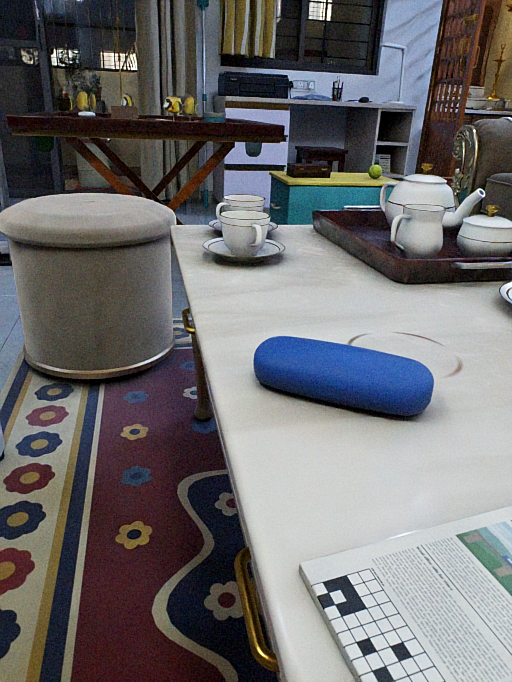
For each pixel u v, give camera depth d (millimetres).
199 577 812
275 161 3397
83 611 750
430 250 806
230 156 3326
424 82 3940
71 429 1163
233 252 851
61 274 1206
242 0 3306
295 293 711
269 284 743
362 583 269
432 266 758
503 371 517
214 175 3813
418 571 277
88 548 856
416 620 250
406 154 3563
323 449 385
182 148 3595
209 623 741
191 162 3741
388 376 418
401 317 644
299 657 238
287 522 316
